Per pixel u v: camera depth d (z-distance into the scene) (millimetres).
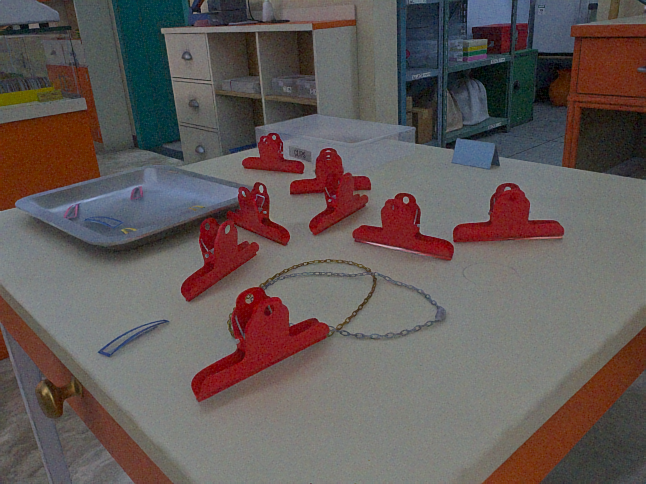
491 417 314
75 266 543
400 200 501
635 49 1346
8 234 638
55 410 465
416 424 313
